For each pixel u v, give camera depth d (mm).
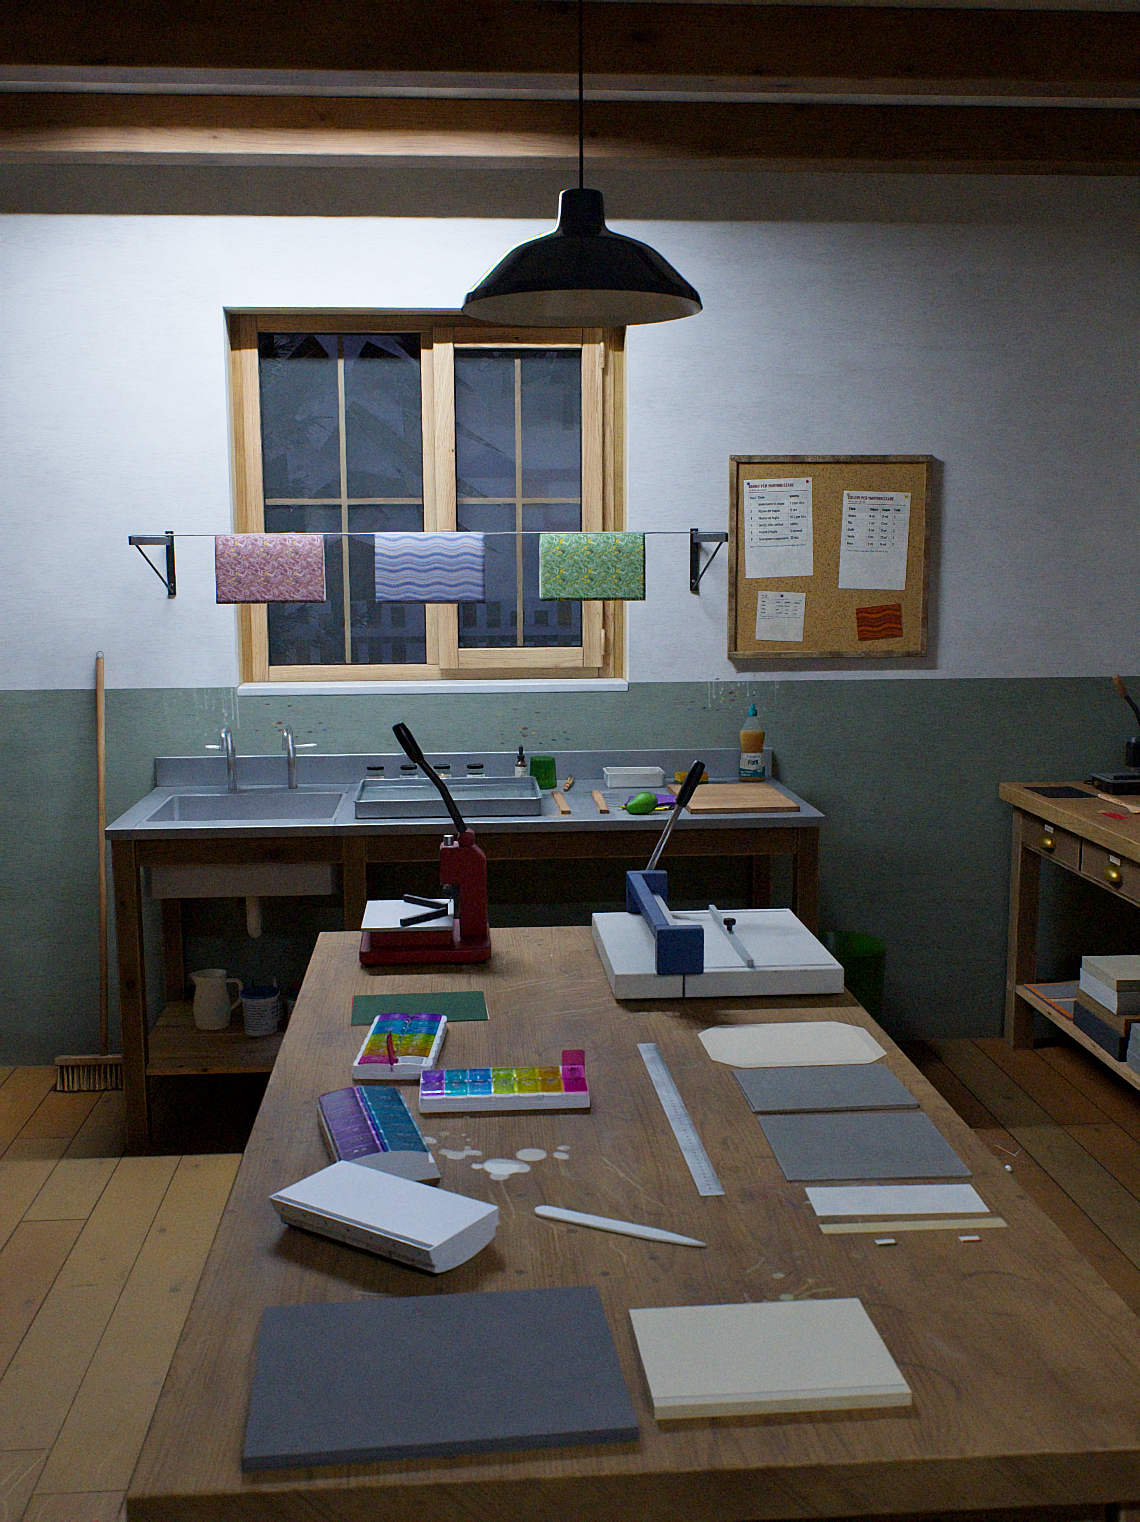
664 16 3330
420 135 4035
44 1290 3252
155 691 4518
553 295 2218
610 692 4616
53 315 4340
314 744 4482
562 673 4742
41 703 4499
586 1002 2381
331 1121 1838
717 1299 1444
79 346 4358
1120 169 4236
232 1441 1219
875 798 4725
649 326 4463
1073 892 4817
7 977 4613
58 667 4487
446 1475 1173
